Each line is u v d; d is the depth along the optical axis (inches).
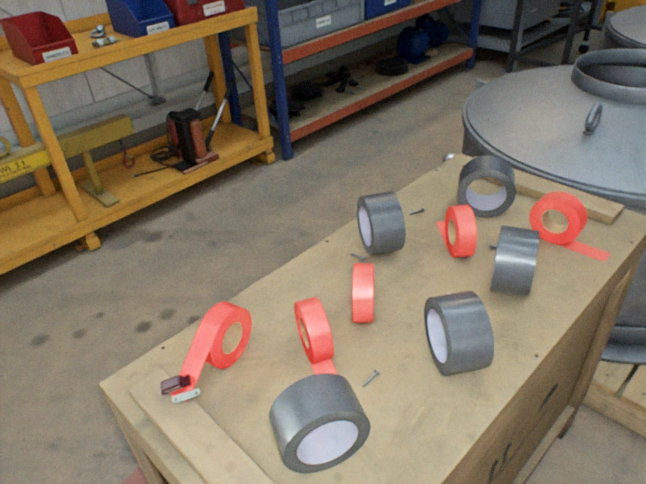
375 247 36.64
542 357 30.25
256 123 120.63
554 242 38.59
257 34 91.58
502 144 55.38
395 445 26.29
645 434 53.34
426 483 24.63
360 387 29.25
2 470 54.76
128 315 72.68
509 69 130.06
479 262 37.43
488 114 60.55
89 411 60.14
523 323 32.46
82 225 81.93
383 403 28.32
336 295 35.45
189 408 27.81
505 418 29.23
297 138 106.31
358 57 136.44
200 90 109.35
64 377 64.39
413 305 34.27
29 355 67.65
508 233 32.72
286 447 23.16
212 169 95.88
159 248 85.01
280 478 25.22
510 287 32.73
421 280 36.21
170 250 84.41
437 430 26.83
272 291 36.14
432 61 133.99
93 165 86.25
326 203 93.21
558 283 35.21
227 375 30.45
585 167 49.83
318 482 24.95
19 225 83.43
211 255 82.73
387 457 25.79
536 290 34.78
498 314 33.20
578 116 54.10
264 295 35.85
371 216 35.93
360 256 38.34
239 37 102.54
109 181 93.55
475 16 136.22
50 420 59.44
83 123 98.50
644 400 52.25
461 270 36.83
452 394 28.54
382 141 111.87
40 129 72.27
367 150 108.88
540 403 40.39
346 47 131.55
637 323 55.54
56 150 74.86
